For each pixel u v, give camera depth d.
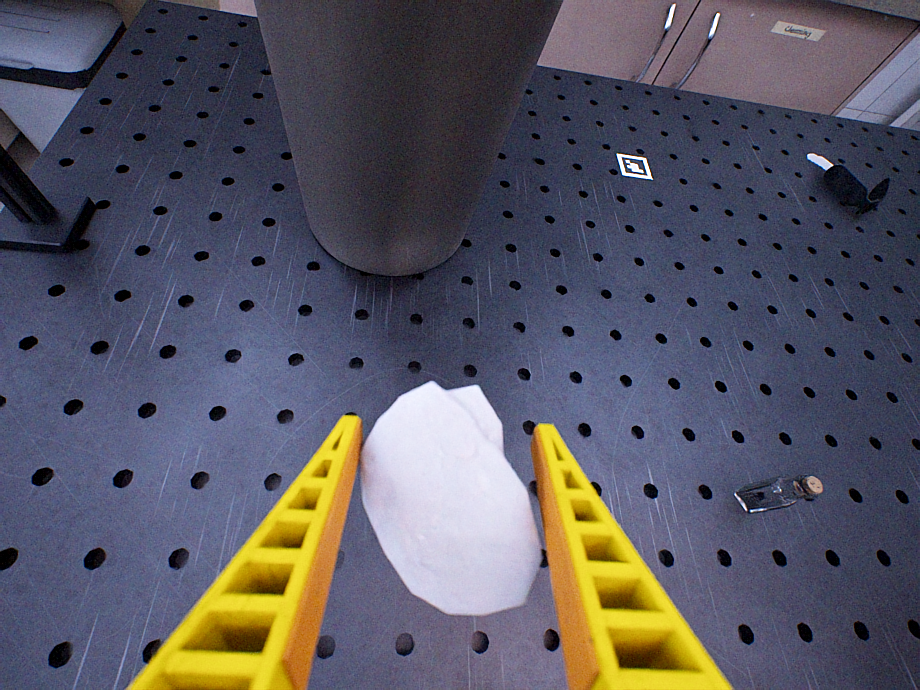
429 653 0.280
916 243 0.594
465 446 0.102
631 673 0.066
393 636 0.282
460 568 0.105
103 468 0.302
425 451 0.104
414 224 0.343
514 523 0.100
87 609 0.263
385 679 0.270
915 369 0.476
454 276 0.435
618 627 0.072
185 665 0.064
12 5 1.074
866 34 0.857
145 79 0.503
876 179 0.659
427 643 0.283
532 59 0.250
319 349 0.372
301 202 0.450
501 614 0.298
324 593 0.087
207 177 0.446
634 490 0.356
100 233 0.393
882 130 0.741
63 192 0.408
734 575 0.336
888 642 0.330
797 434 0.409
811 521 0.368
